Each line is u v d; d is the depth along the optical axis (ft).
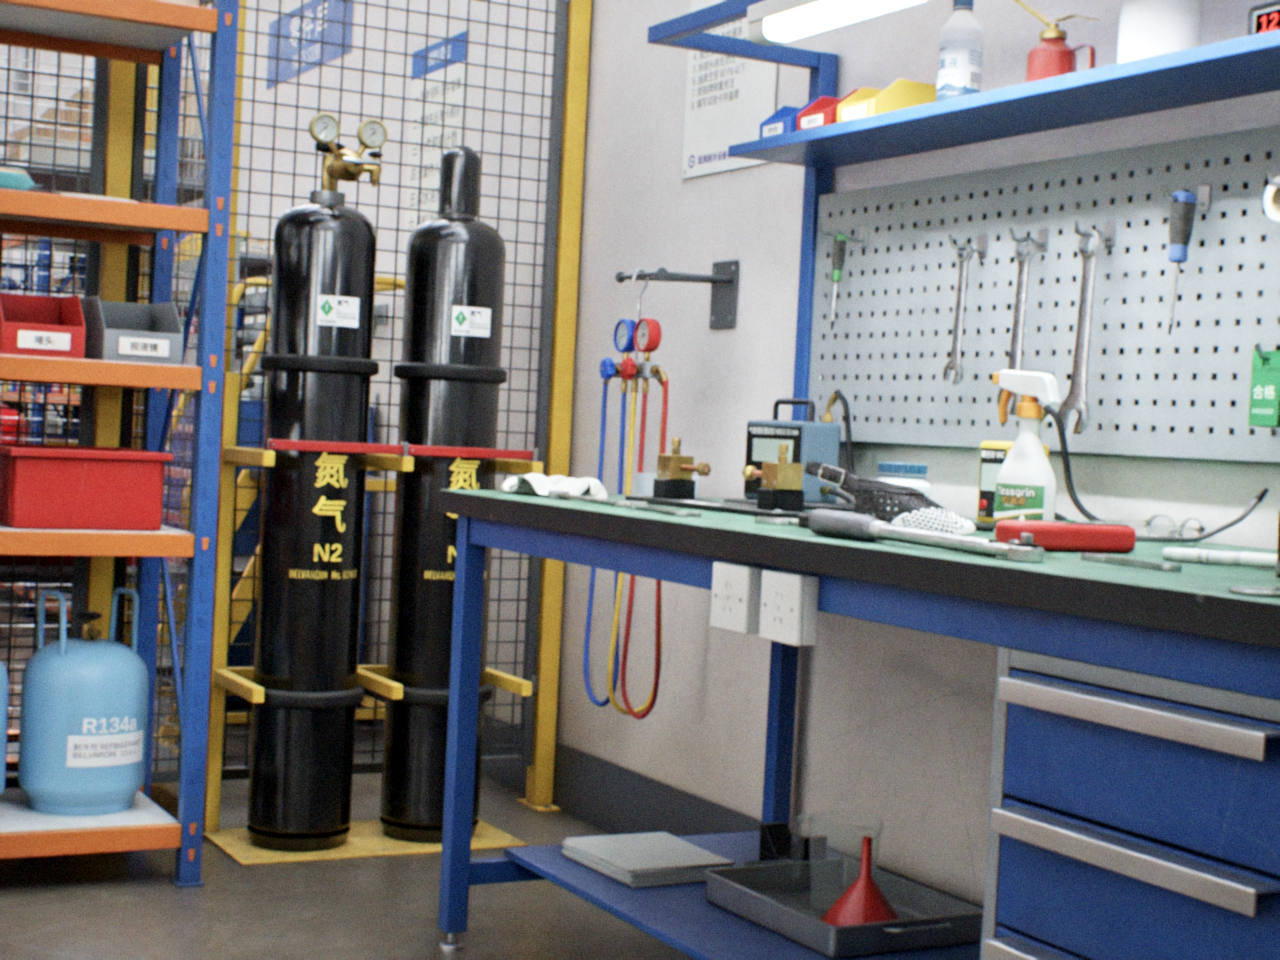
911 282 10.787
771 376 12.303
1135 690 5.965
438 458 13.232
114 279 13.076
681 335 13.369
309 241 12.731
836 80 11.680
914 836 10.802
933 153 10.848
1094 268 9.258
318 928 11.046
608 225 14.419
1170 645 5.828
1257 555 6.827
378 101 18.957
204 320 11.764
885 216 11.031
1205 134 8.977
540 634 14.796
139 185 13.169
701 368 13.106
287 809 12.829
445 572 13.259
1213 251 8.740
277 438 12.837
